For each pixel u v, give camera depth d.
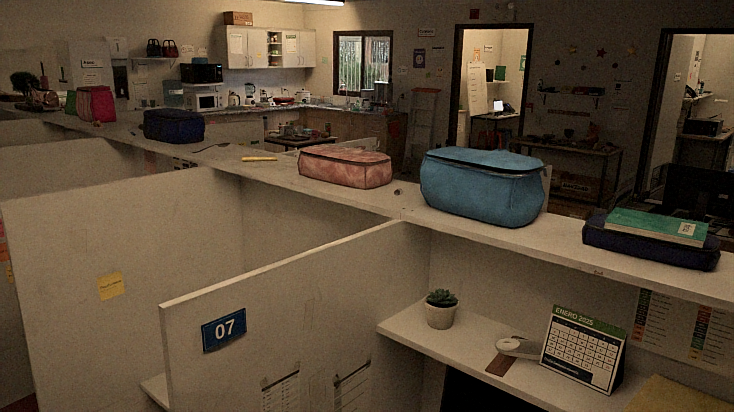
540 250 1.044
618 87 5.986
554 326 1.105
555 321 1.105
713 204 3.353
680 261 0.967
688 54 6.249
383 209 1.299
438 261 1.386
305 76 9.356
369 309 1.242
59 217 1.472
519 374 1.090
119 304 1.660
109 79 6.447
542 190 1.192
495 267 1.274
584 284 1.134
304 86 9.414
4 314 2.178
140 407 1.794
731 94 7.492
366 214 1.526
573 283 1.150
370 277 1.218
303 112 8.766
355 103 8.333
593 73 6.134
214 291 0.893
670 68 5.827
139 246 1.670
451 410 1.287
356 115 8.029
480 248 1.291
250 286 0.951
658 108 5.887
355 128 8.098
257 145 2.978
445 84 7.488
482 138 9.801
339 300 1.150
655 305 1.045
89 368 1.629
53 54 6.336
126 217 1.619
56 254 1.486
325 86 9.078
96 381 1.655
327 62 8.929
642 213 1.070
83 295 1.568
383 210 1.300
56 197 1.455
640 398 0.977
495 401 1.207
